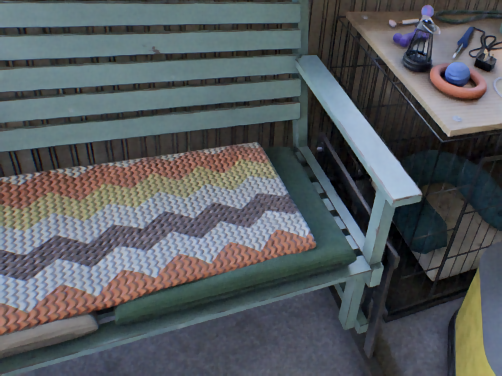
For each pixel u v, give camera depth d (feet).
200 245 3.123
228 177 3.666
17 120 3.294
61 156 4.547
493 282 4.251
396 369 4.558
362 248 3.673
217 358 4.283
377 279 3.620
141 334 2.831
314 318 4.767
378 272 3.578
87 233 3.063
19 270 2.763
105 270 2.891
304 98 4.340
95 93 3.460
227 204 3.448
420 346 4.786
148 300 2.819
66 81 3.342
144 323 2.883
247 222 3.356
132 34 3.424
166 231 3.154
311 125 5.668
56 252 2.902
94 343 2.736
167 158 3.663
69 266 2.847
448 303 5.233
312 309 4.835
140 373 4.058
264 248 3.216
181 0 4.205
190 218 3.280
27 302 2.630
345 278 3.427
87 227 3.098
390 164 3.242
